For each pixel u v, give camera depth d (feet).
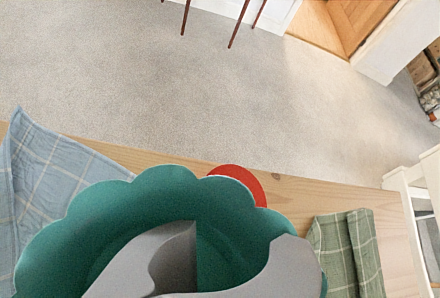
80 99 3.533
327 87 5.794
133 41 4.378
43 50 3.629
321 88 5.678
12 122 0.675
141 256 0.290
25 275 0.270
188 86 4.341
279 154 4.376
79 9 4.300
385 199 1.169
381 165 5.348
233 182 0.436
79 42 3.964
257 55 5.355
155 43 4.529
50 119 3.216
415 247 3.721
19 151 0.673
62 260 0.388
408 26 5.158
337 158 4.861
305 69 5.774
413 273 1.026
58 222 0.315
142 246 0.316
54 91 3.415
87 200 0.355
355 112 5.813
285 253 0.328
